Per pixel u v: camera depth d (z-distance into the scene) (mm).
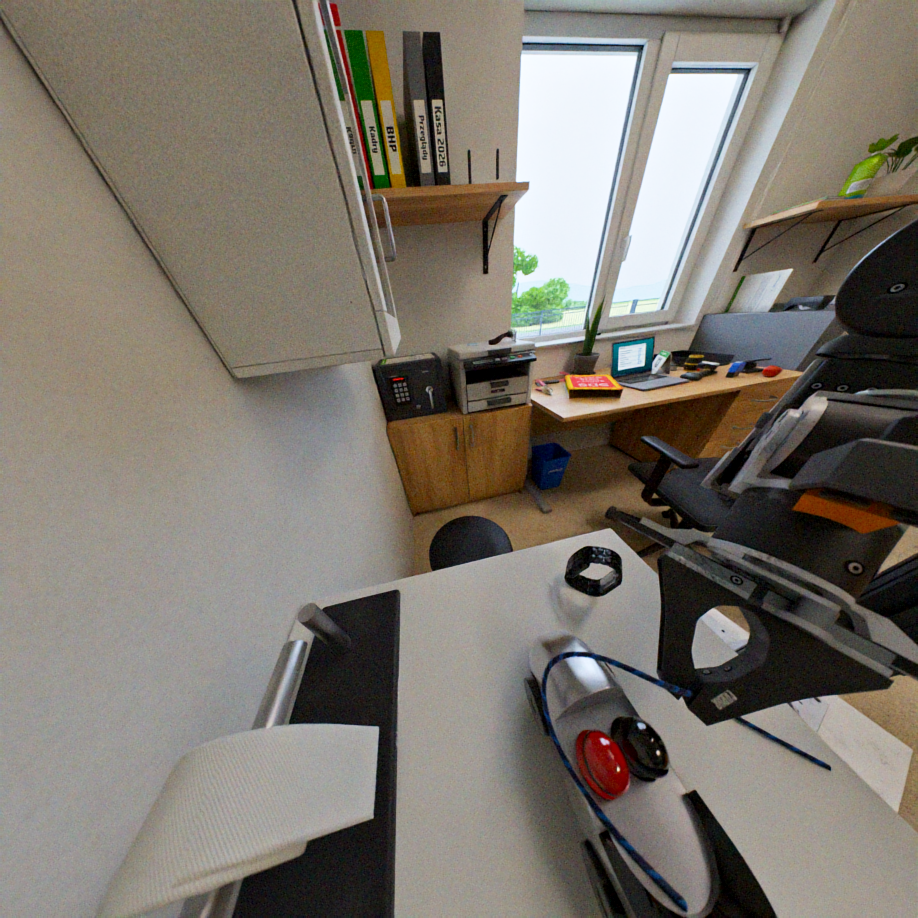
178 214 187
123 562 145
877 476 88
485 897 135
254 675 217
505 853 146
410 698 211
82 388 141
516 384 1184
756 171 1252
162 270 204
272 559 266
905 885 127
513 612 262
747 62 1103
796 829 143
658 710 190
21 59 142
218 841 83
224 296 219
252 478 259
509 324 1412
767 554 129
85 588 128
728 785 158
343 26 786
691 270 1594
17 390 118
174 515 177
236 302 223
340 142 184
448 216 1036
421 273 1193
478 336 1415
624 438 1929
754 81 1141
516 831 152
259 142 176
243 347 243
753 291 1464
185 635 169
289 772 102
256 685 217
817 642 118
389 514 901
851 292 207
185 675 165
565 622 249
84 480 135
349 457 580
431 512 1610
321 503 400
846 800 149
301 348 254
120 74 151
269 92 165
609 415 1768
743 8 1004
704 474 1011
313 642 246
